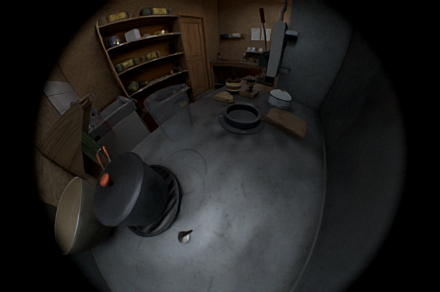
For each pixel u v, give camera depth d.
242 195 0.202
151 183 0.140
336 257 0.053
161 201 0.157
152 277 0.089
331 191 0.159
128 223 0.094
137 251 0.119
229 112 0.380
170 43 1.129
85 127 0.365
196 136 0.313
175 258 0.124
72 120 0.144
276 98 0.367
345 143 0.161
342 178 0.139
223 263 0.122
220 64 2.131
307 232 0.135
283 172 0.227
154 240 0.141
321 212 0.153
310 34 0.185
